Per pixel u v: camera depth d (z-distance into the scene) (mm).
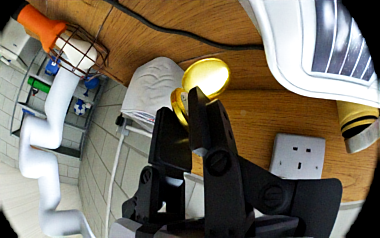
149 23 124
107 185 578
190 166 74
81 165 1364
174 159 65
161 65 199
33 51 500
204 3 85
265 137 175
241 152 195
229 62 170
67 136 1330
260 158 170
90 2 77
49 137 218
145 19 121
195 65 88
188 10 99
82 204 1013
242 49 127
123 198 441
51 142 226
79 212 195
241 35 112
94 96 1643
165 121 72
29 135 145
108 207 483
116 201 472
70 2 61
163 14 111
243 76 191
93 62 176
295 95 153
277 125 166
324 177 79
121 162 531
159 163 58
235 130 215
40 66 770
